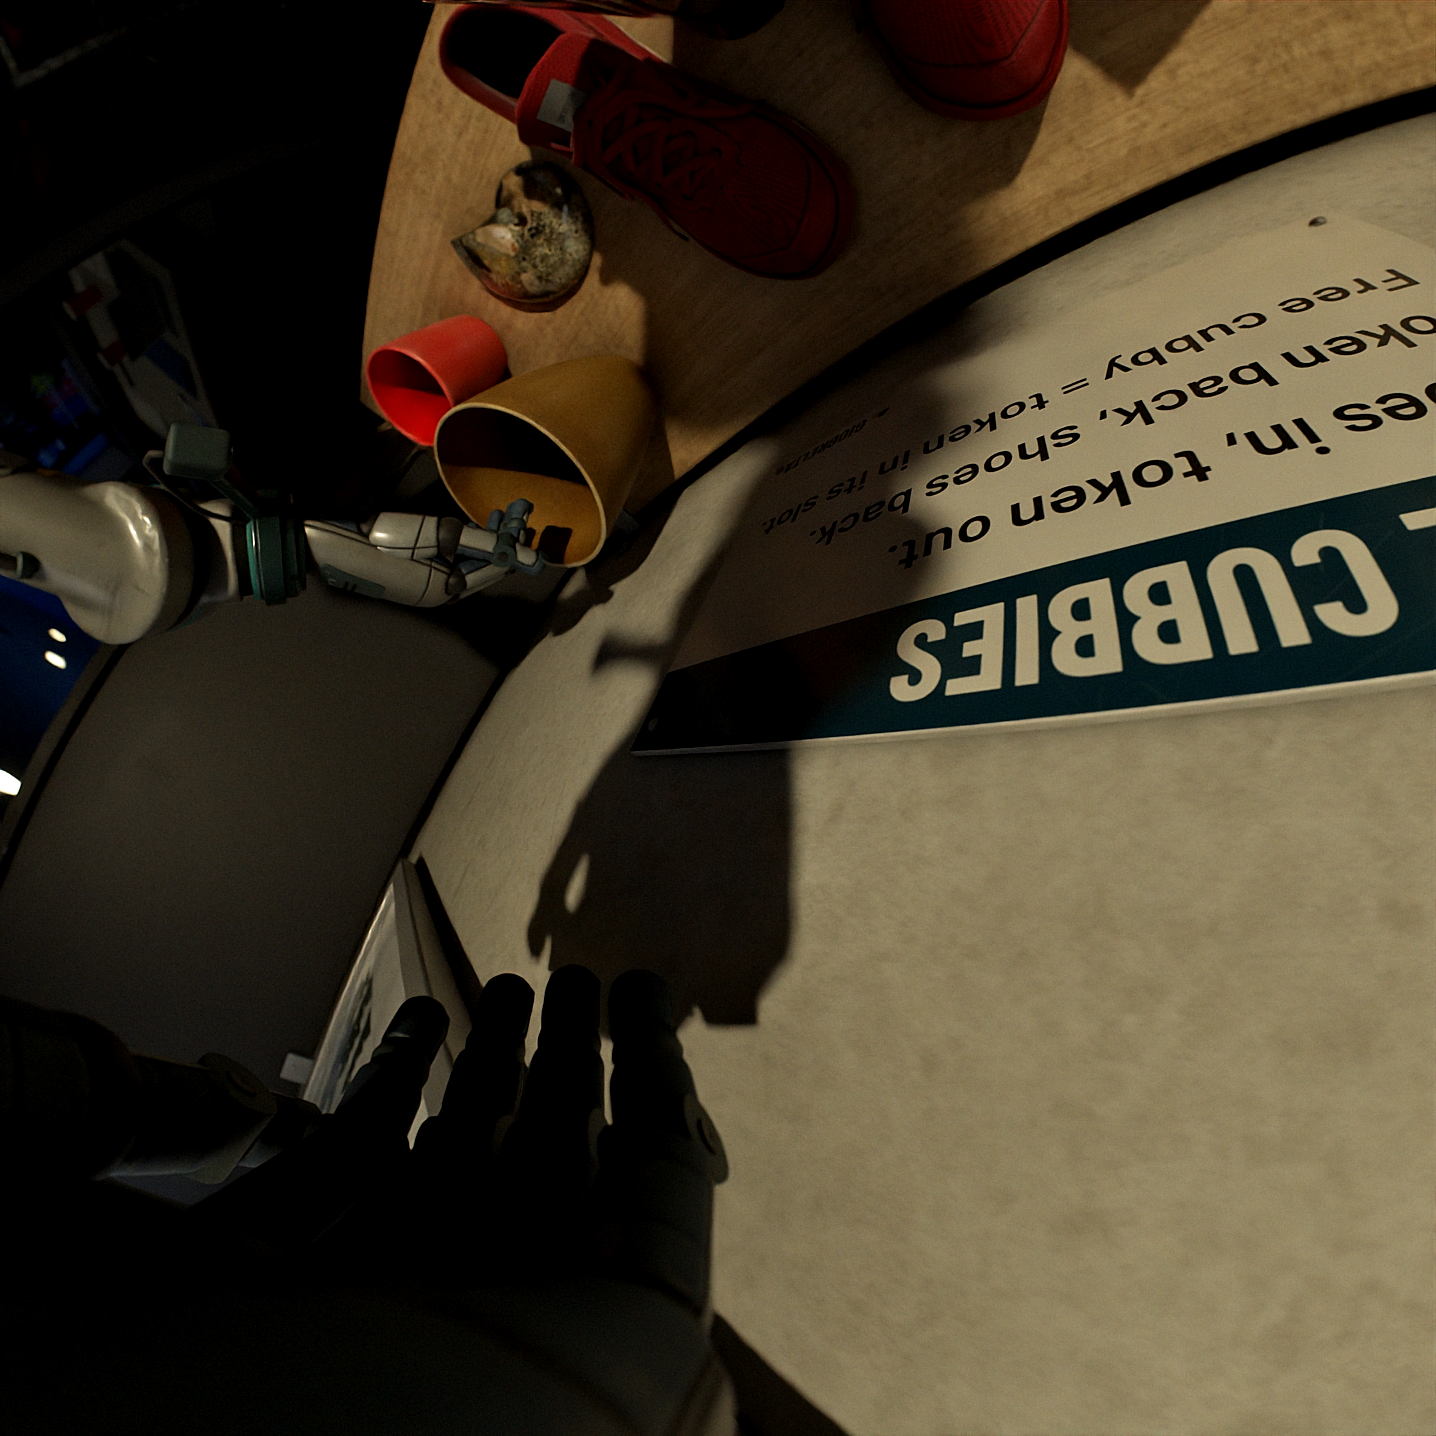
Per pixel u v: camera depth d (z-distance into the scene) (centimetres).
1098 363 10.6
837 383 31.5
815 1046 7.4
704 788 14.7
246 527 16.3
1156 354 8.8
